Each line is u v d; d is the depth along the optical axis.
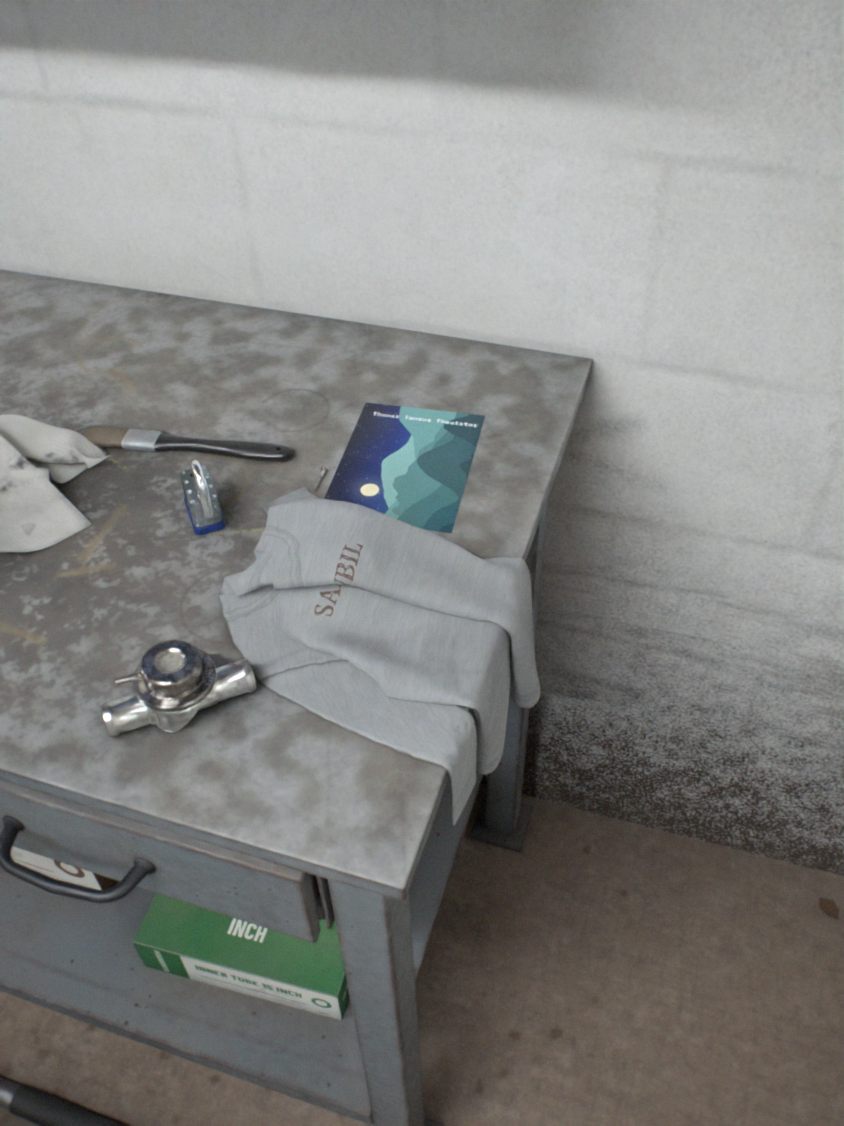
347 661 0.795
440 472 0.960
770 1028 1.447
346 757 0.734
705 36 0.843
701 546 1.233
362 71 0.958
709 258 0.978
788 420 1.074
